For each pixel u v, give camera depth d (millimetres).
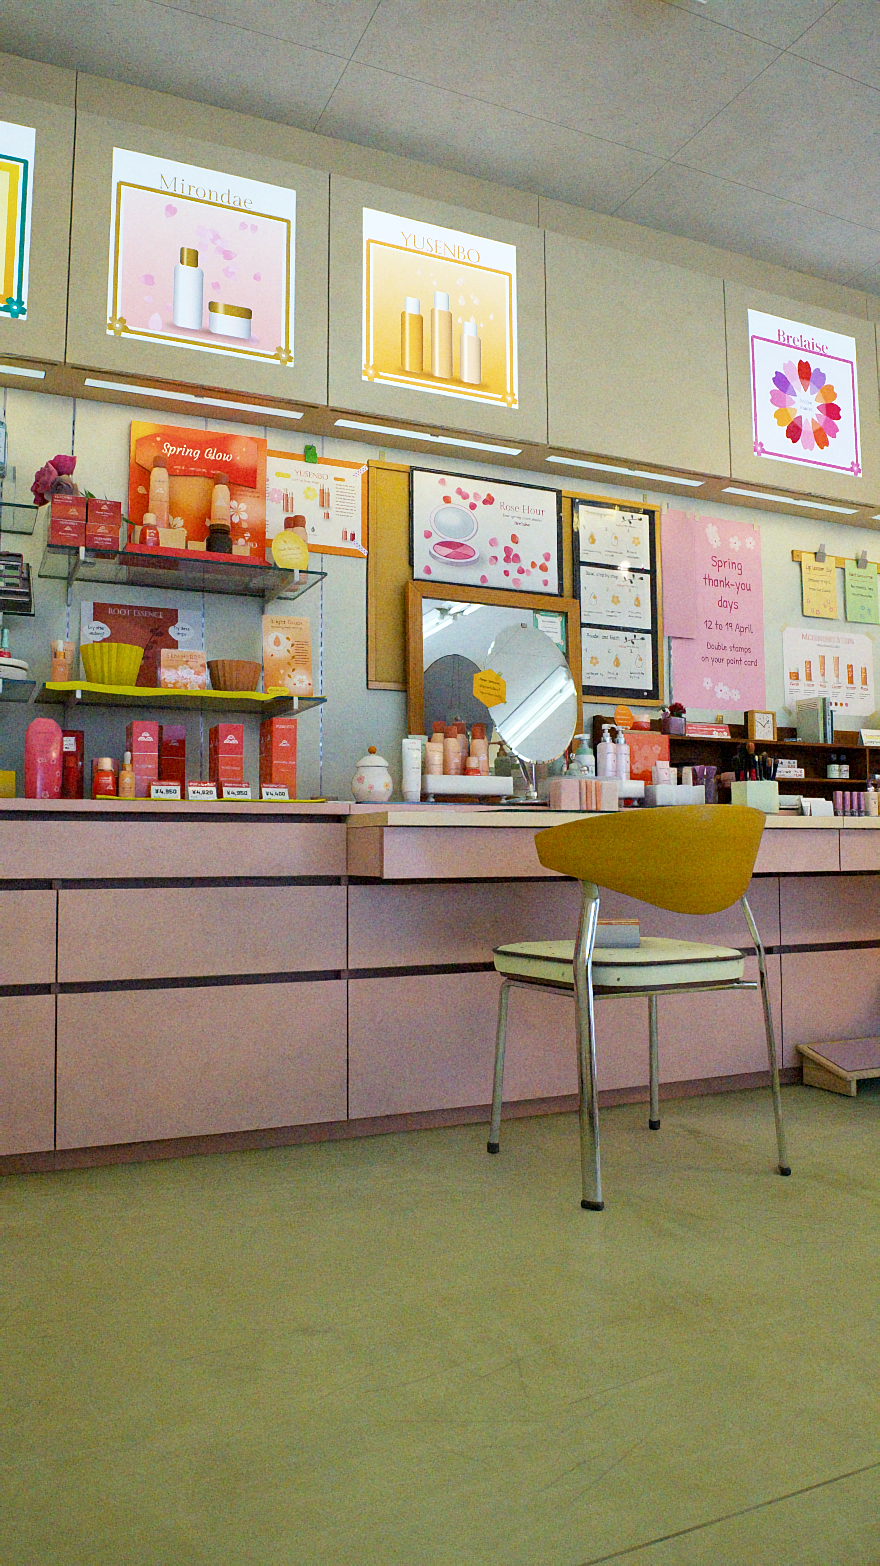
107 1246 1726
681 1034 2773
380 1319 1454
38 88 2423
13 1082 2103
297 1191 2020
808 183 2918
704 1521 992
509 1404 1221
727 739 3159
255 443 2714
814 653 3520
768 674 3433
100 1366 1311
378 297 2725
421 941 2487
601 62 2460
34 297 2364
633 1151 2281
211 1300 1516
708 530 3368
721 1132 2426
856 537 3639
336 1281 1587
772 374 3267
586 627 3134
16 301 2352
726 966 2082
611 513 3194
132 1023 2206
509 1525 991
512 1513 1010
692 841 1968
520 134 2722
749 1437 1140
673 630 3270
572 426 2940
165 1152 2240
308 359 2628
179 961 2255
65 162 2410
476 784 2608
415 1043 2464
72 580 2456
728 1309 1473
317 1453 1118
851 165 2834
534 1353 1349
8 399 2509
